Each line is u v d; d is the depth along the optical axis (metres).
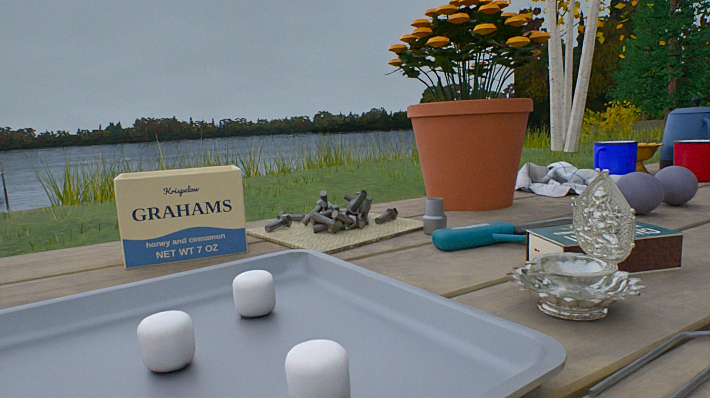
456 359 0.276
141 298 0.376
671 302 0.347
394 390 0.247
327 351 0.228
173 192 0.517
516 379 0.211
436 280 0.426
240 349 0.303
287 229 0.651
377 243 0.570
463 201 0.738
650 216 0.638
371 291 0.366
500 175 0.727
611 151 0.997
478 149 0.707
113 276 0.486
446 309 0.302
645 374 0.253
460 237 0.514
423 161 0.775
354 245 0.554
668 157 1.076
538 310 0.347
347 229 0.632
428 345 0.296
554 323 0.324
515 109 0.695
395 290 0.344
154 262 0.518
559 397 0.242
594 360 0.271
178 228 0.523
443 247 0.513
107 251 0.596
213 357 0.293
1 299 0.429
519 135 0.727
